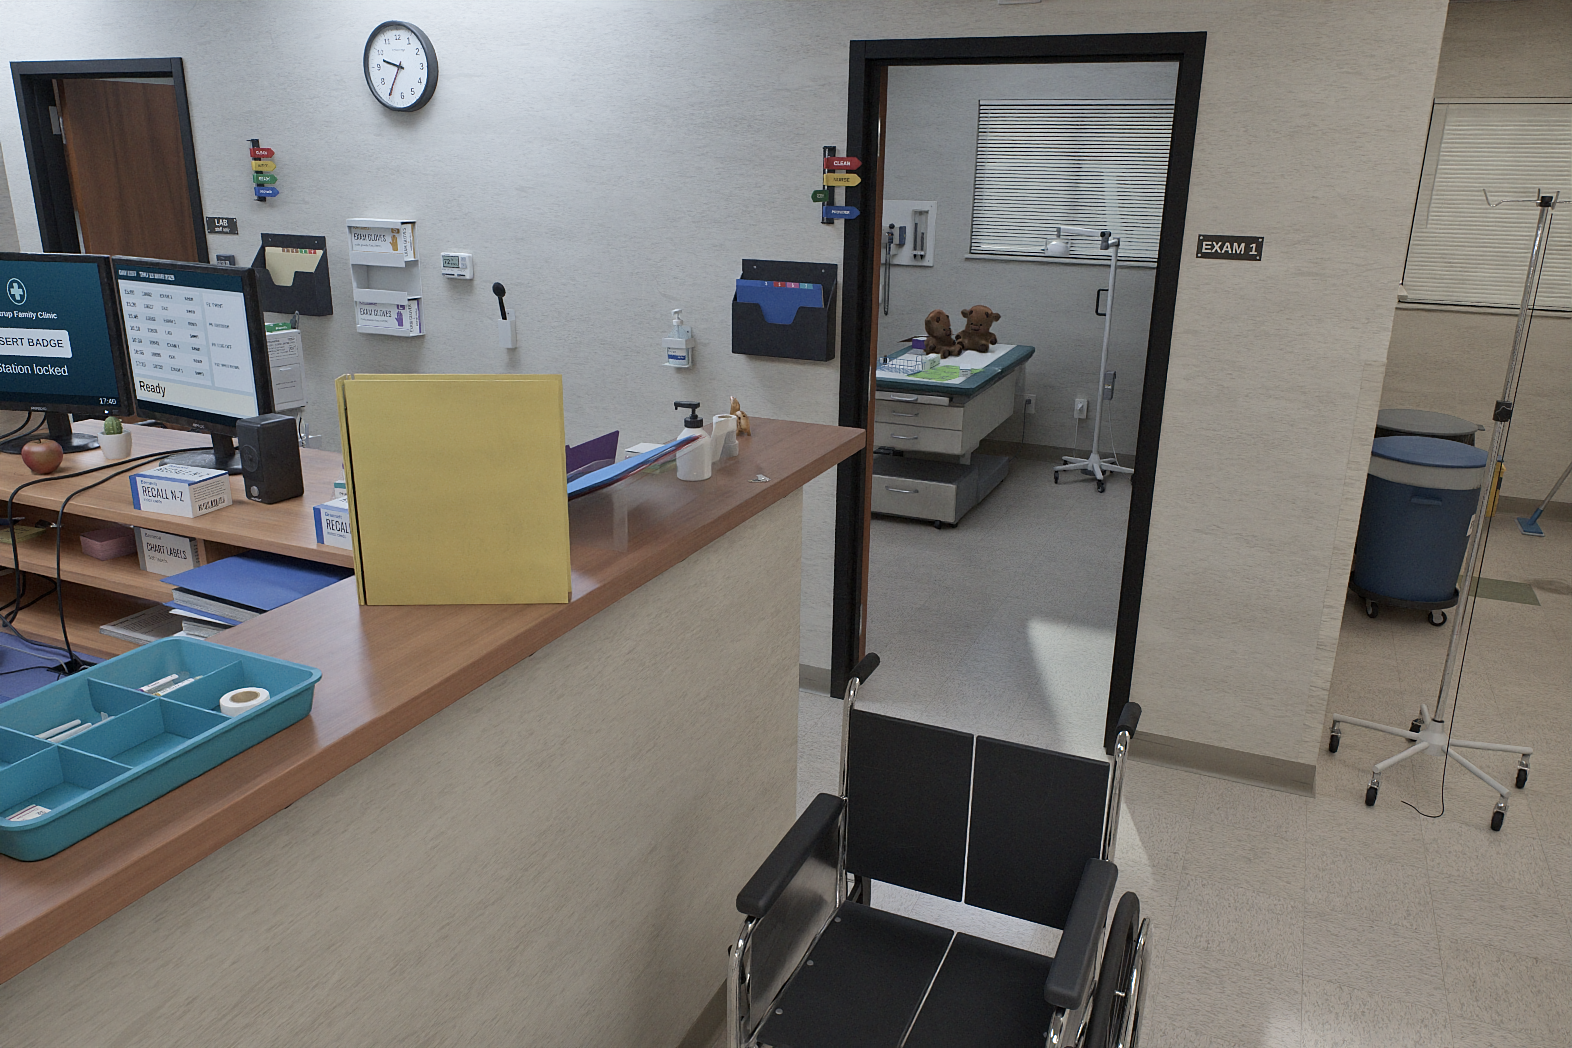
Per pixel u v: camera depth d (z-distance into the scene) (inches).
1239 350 127.77
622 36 147.21
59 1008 41.80
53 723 45.88
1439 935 113.46
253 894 49.51
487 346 169.18
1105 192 266.43
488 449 57.02
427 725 58.58
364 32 162.86
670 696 83.02
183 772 41.94
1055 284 275.66
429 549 58.40
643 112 148.92
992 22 128.81
